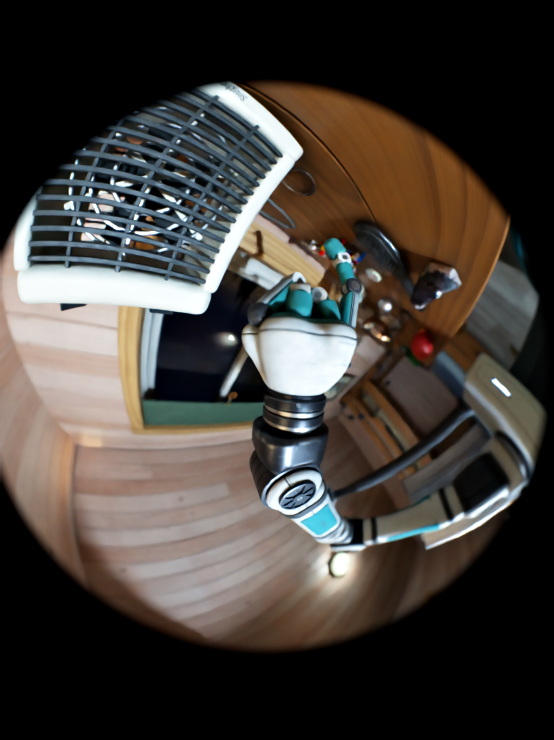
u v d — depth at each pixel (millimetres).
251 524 821
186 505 738
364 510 1256
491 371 90
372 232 127
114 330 336
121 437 670
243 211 93
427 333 268
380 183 55
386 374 2146
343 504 1267
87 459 511
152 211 56
